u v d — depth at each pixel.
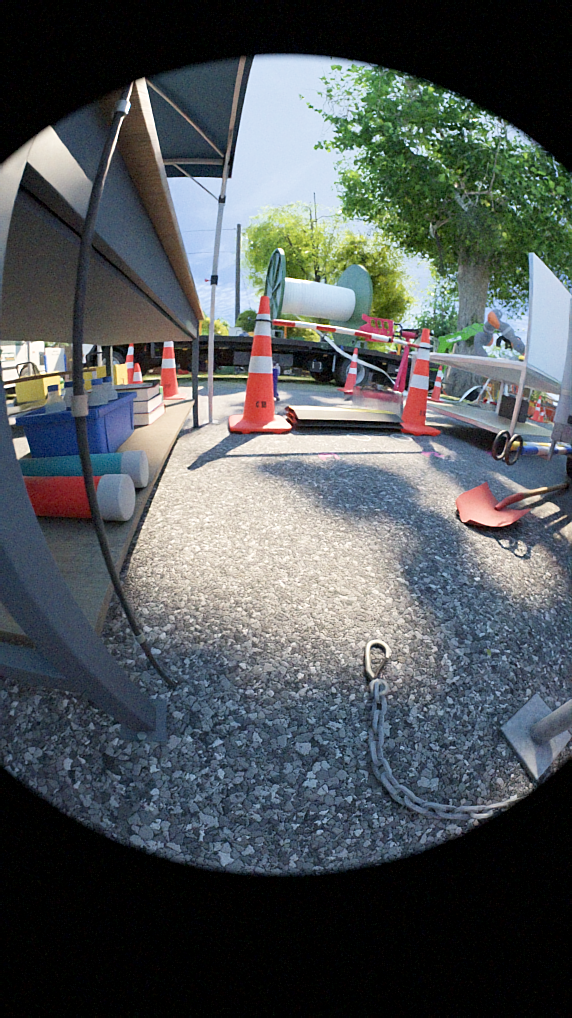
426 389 1.973
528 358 1.207
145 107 0.083
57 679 0.152
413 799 0.133
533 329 1.133
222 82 0.427
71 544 0.314
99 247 0.200
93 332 0.765
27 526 0.117
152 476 0.556
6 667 0.134
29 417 0.469
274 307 5.405
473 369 2.515
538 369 1.279
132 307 0.485
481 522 0.782
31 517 0.122
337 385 6.614
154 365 5.636
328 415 1.815
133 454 0.469
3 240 0.059
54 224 0.117
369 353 5.657
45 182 0.070
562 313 1.155
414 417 2.047
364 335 1.747
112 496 0.350
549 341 1.212
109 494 0.349
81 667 0.142
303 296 5.495
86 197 0.124
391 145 3.838
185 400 1.605
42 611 0.114
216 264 1.445
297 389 4.622
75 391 0.137
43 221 0.102
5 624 0.163
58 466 0.417
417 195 4.884
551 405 8.264
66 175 0.084
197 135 0.868
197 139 0.901
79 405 0.141
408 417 2.082
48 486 0.333
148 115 0.096
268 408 1.730
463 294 8.815
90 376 2.622
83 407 0.143
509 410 2.373
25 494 0.118
